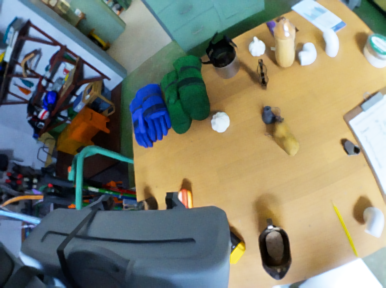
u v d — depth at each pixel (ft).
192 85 1.758
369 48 0.947
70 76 5.652
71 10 7.719
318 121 1.245
